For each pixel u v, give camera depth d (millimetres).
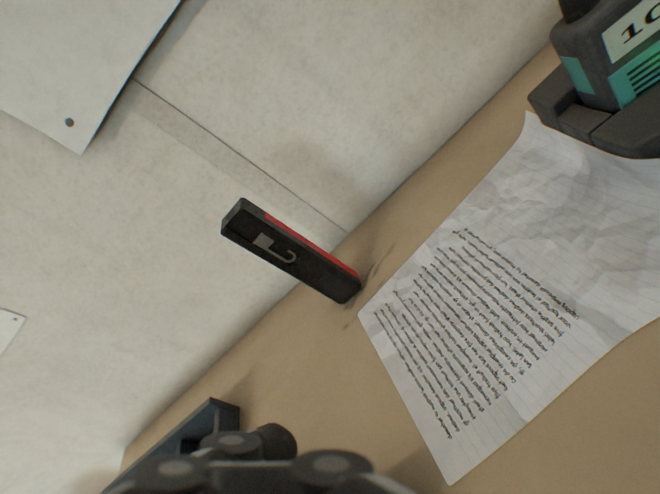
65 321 562
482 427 258
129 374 651
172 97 403
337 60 405
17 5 318
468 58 420
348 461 98
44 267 500
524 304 284
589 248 262
